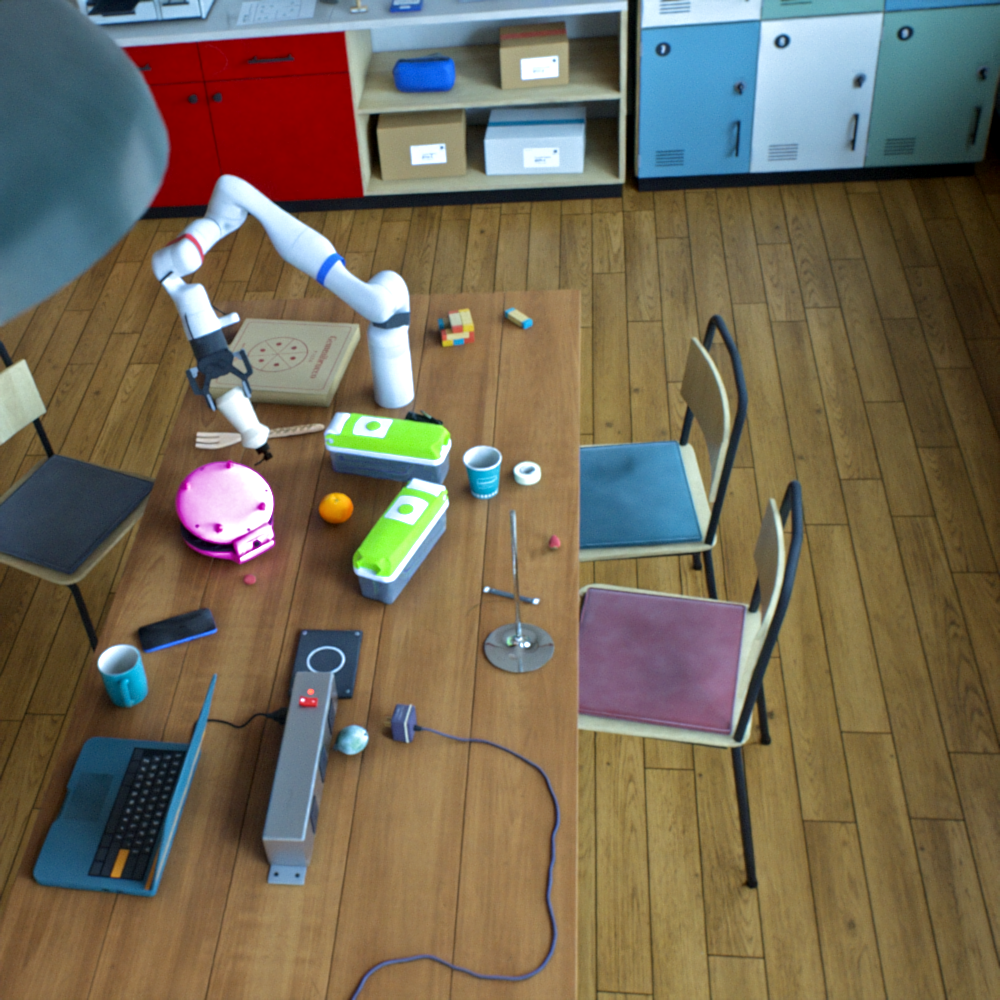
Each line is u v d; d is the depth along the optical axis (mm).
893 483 4036
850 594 3737
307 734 2551
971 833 3146
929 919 3004
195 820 2536
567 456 3163
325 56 5193
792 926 3034
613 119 5721
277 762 2527
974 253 4848
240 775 2600
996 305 4607
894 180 5278
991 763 3278
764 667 2714
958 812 3192
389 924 2321
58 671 3922
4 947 2389
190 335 3087
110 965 2334
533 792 2482
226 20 5252
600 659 3064
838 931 3011
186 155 5544
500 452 3206
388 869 2402
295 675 2669
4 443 4779
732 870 3158
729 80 5067
